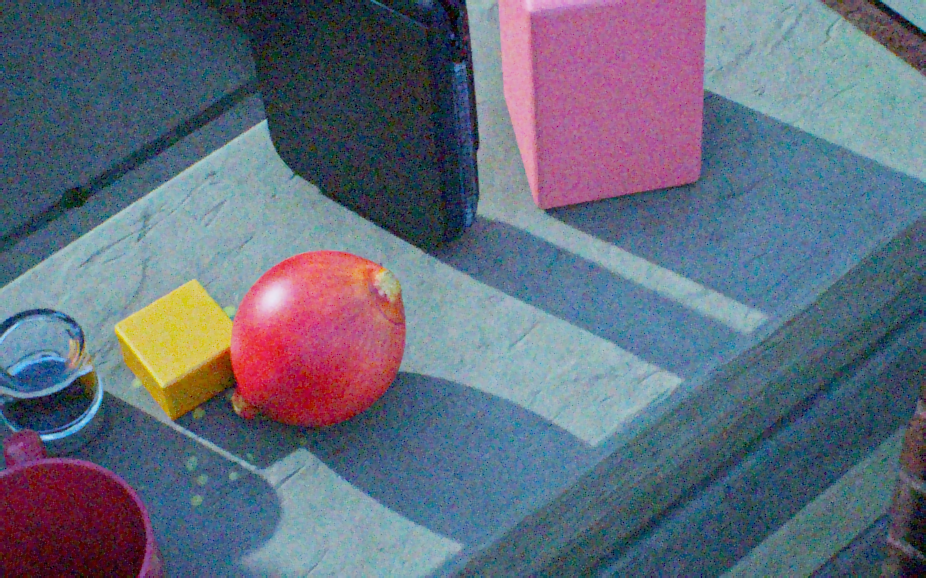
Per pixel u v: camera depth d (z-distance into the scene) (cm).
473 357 92.9
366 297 86.2
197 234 98.1
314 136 96.0
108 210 174.1
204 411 91.8
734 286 94.6
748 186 98.2
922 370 115.8
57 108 181.7
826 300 95.3
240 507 88.6
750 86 102.1
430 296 95.1
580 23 88.9
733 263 95.4
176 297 92.5
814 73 102.4
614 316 93.9
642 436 90.8
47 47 186.5
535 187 96.7
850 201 97.3
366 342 86.1
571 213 97.7
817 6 105.3
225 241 97.7
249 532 87.8
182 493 89.2
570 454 89.4
